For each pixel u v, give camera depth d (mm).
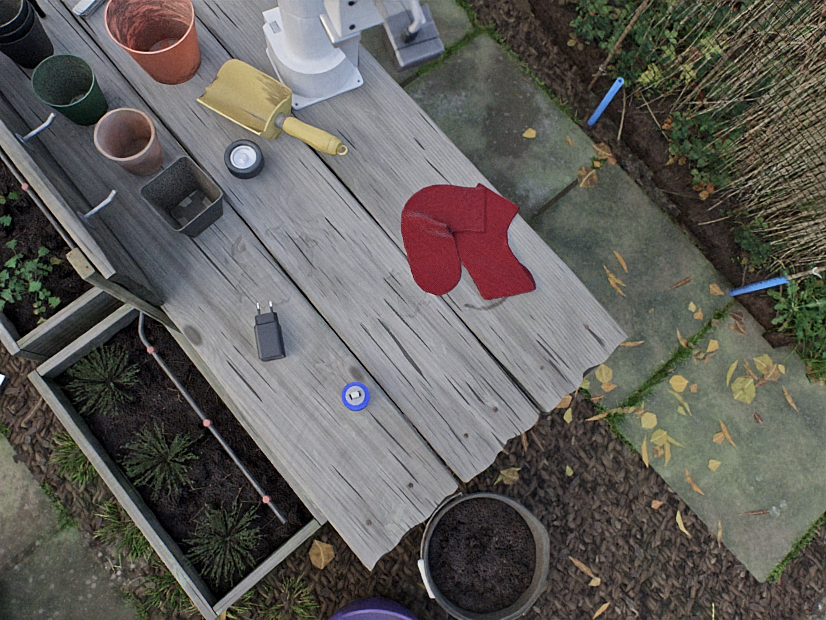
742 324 1830
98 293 1429
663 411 1750
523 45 2006
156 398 1436
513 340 921
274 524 1398
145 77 973
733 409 1769
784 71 1939
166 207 912
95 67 970
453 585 1403
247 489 1403
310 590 1548
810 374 1811
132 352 1452
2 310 1450
